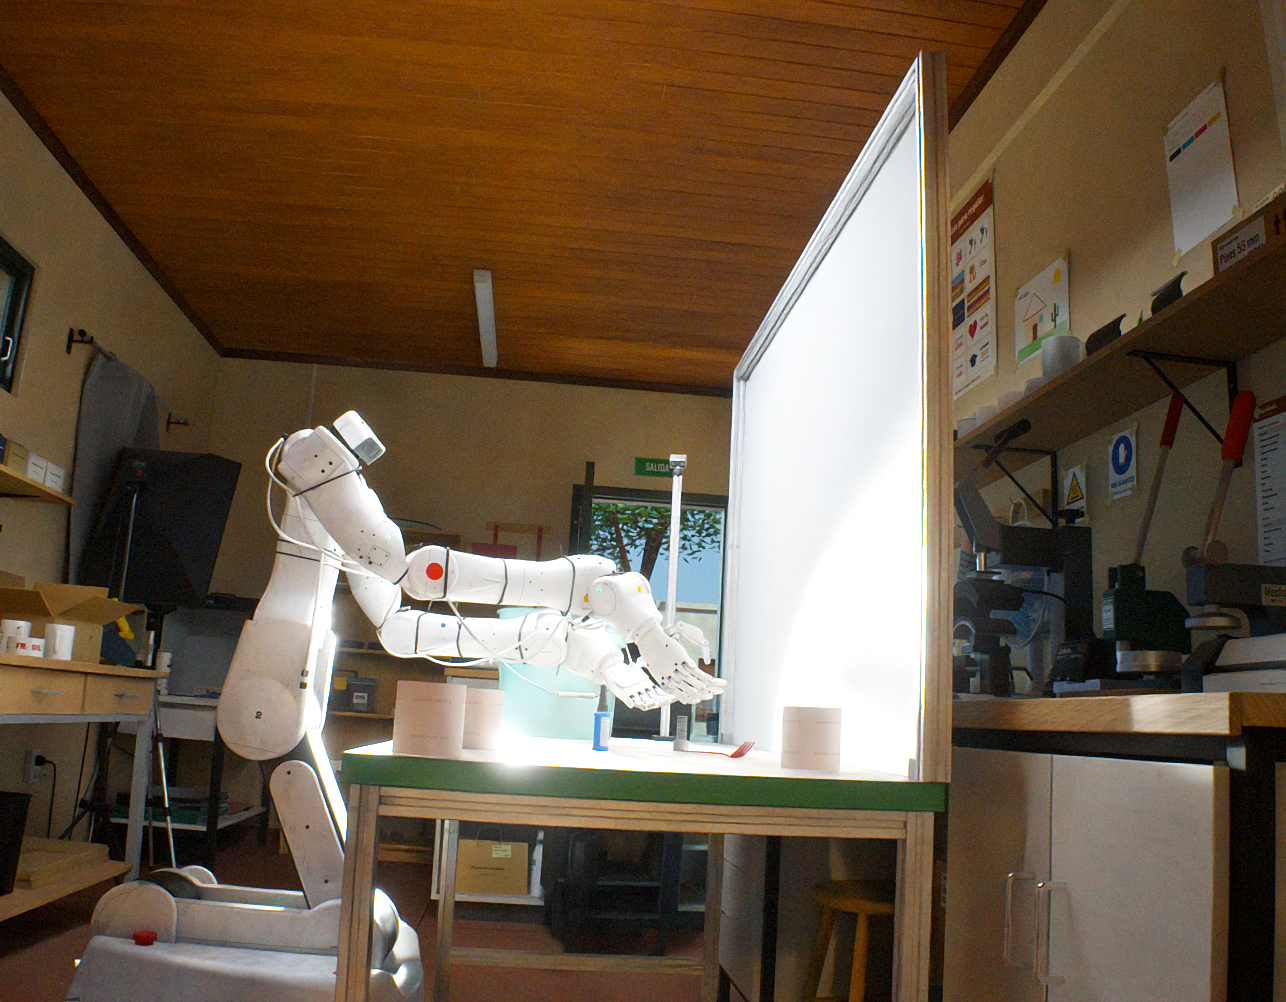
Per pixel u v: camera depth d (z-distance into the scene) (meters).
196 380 5.578
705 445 6.196
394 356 5.989
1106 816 1.035
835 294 2.000
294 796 1.830
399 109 3.439
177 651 5.396
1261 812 0.848
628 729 3.708
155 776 5.294
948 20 2.833
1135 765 0.993
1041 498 2.553
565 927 3.162
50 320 3.799
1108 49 2.371
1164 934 0.912
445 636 2.148
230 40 3.062
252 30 3.016
